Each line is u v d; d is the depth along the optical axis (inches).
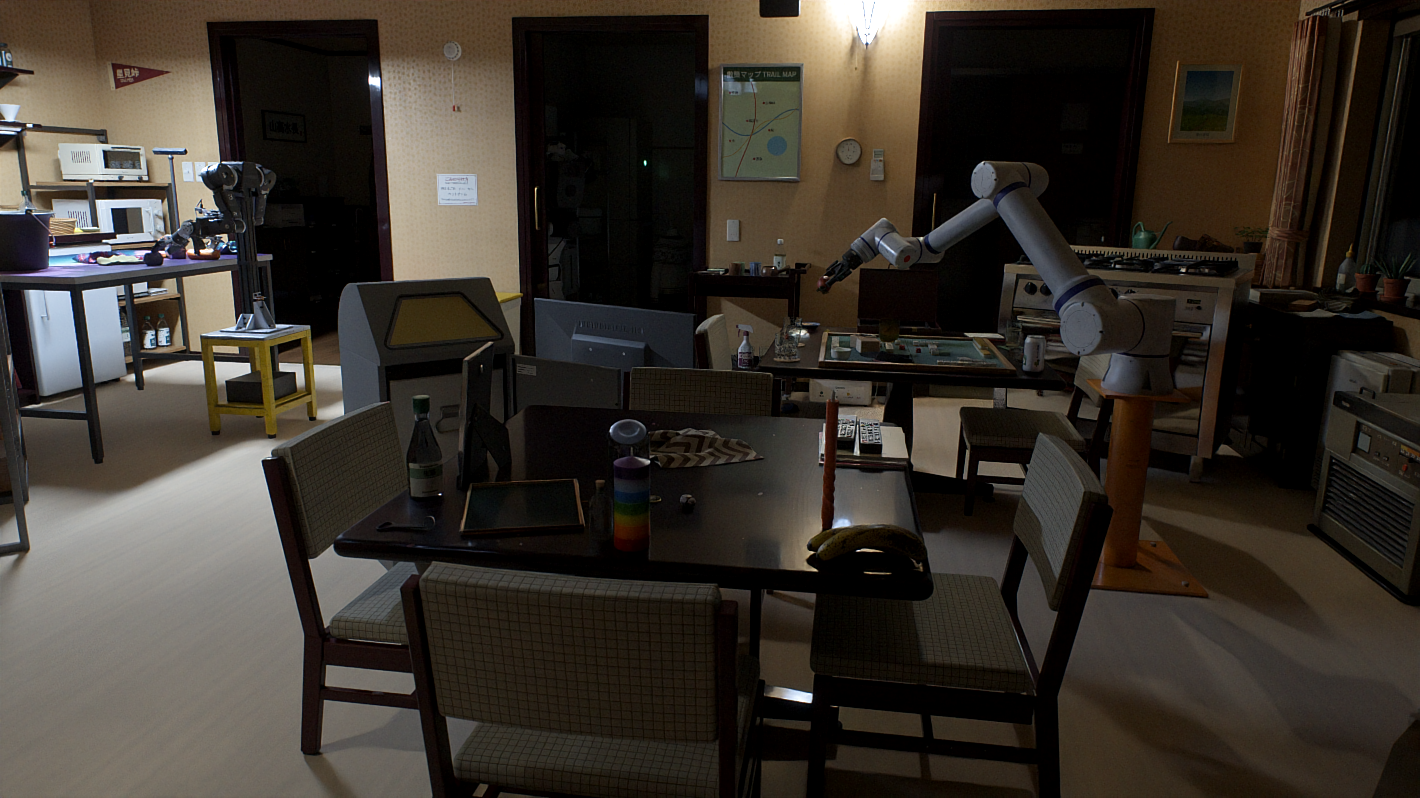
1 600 100.84
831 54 193.28
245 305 166.72
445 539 60.47
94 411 147.56
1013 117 271.11
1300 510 136.21
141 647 91.26
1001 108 310.82
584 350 173.50
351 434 78.88
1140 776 73.62
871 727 79.71
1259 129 182.62
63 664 87.86
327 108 356.76
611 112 333.37
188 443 161.34
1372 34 153.98
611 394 106.41
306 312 321.61
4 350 126.82
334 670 87.56
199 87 218.97
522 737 56.60
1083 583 63.01
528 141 208.34
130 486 138.52
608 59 329.57
